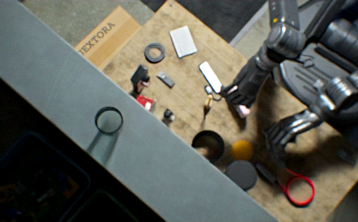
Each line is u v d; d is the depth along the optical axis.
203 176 1.264
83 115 1.287
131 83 1.618
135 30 2.055
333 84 1.529
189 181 1.262
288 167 1.669
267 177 1.646
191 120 1.692
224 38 2.536
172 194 1.255
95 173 2.408
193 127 1.688
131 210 2.380
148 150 1.274
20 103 2.463
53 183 2.013
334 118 2.230
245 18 2.557
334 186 1.660
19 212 1.985
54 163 2.047
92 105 1.292
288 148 1.680
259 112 1.700
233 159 1.671
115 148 1.274
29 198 2.002
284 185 1.658
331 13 2.137
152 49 1.734
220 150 1.665
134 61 1.725
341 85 1.518
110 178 2.405
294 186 1.658
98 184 2.399
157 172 1.264
